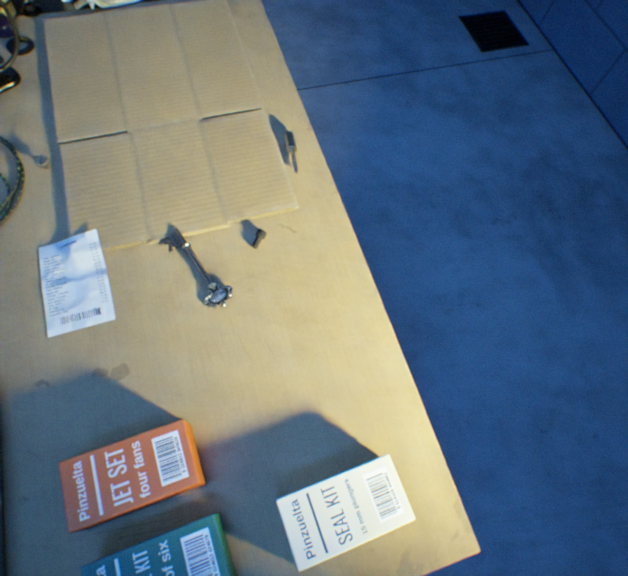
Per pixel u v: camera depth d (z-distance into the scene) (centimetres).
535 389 134.9
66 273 52.5
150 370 48.8
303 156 62.8
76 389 47.3
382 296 143.4
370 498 41.7
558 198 166.3
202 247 55.6
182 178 58.7
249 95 65.8
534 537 117.9
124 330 50.4
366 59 188.9
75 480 40.2
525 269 152.2
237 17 73.9
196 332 51.0
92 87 64.0
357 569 42.7
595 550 117.9
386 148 169.2
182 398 47.9
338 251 56.9
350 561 42.9
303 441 47.1
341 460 46.6
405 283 146.1
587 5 181.5
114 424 46.2
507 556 115.6
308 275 55.2
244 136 62.5
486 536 117.1
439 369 135.0
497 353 138.7
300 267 55.5
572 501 122.5
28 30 68.7
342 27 196.2
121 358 49.1
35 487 43.2
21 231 54.4
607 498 123.6
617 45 173.5
